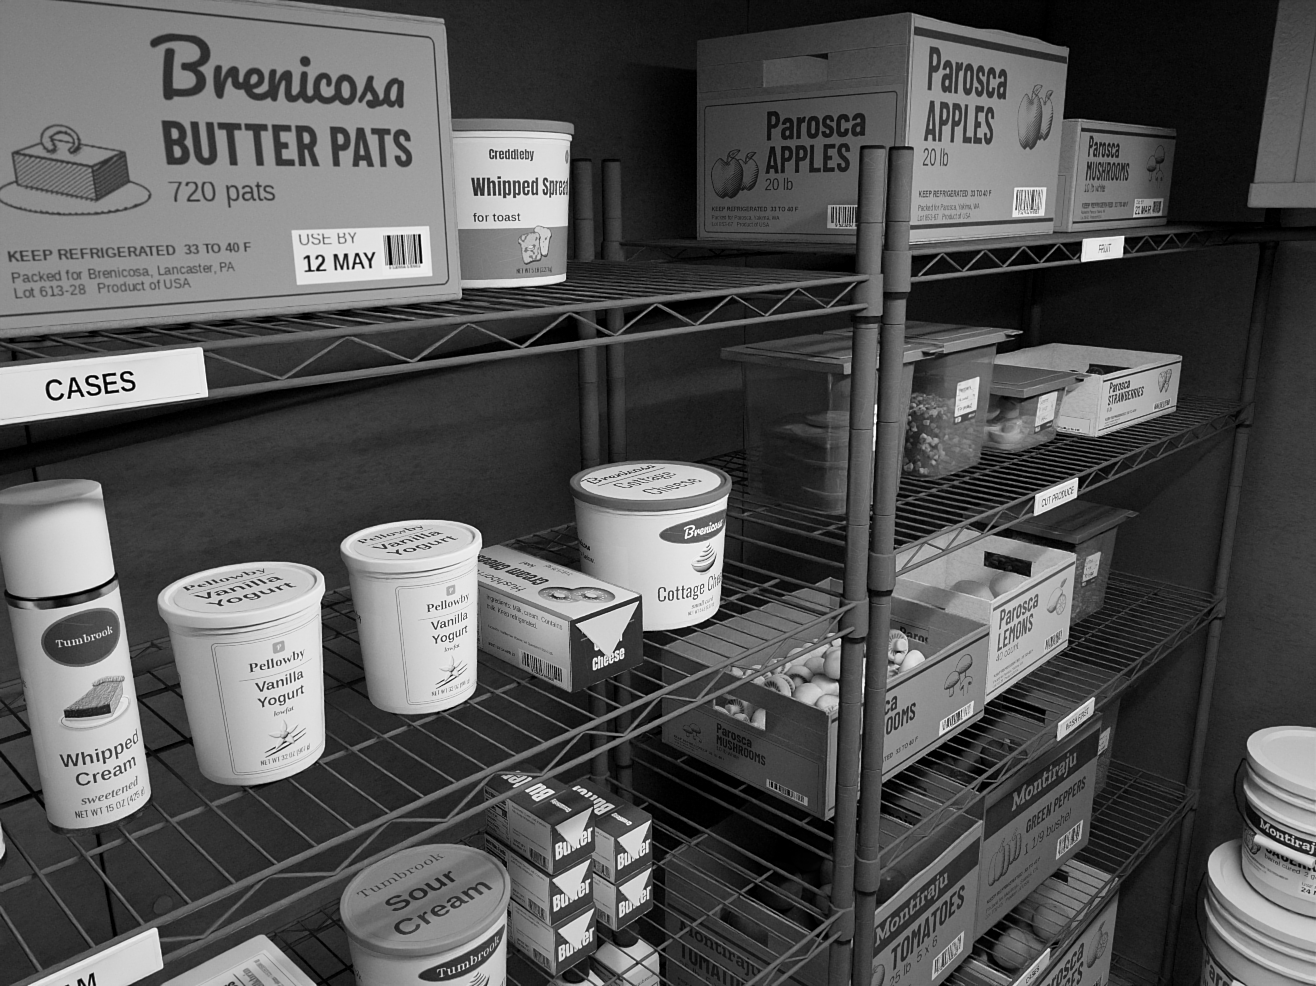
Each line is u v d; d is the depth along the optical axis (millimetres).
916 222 1207
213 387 1102
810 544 1908
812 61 1493
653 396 1558
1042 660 1780
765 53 1260
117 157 642
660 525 1026
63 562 686
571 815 1105
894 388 1112
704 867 1658
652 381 1551
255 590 793
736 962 1521
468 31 1234
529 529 1438
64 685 703
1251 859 1839
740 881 1738
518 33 1282
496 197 902
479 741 1445
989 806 1689
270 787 1234
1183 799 2204
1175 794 2224
